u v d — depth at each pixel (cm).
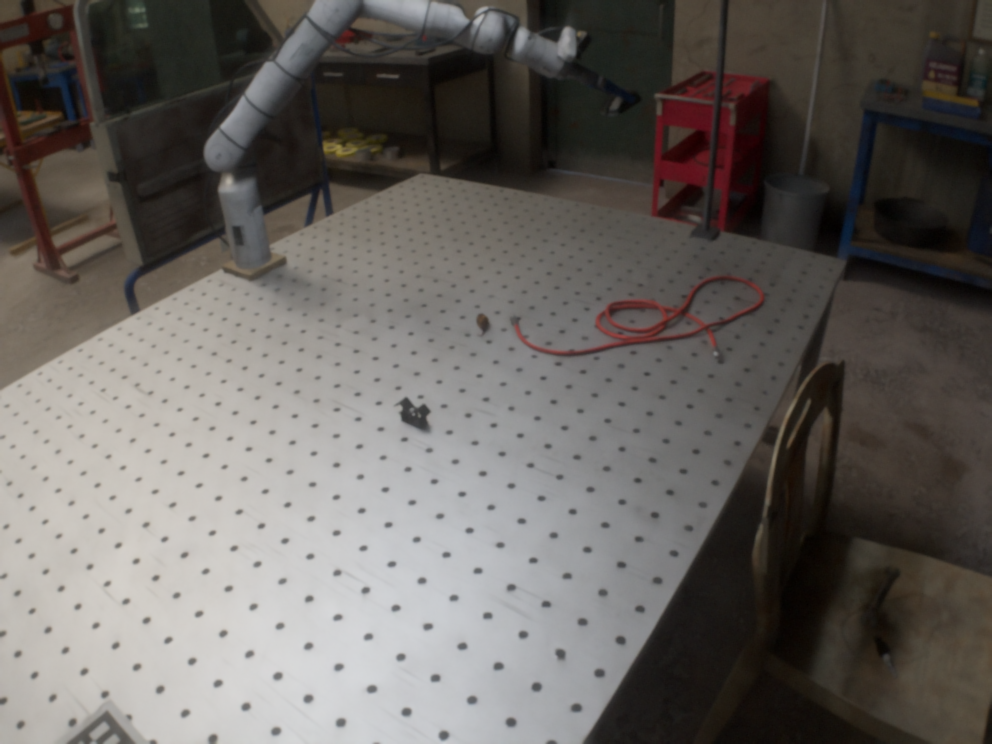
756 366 122.3
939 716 93.1
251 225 157.7
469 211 190.2
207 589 85.5
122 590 85.1
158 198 243.1
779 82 332.4
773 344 128.1
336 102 496.8
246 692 73.0
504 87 419.5
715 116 154.3
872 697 97.9
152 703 71.2
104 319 309.9
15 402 122.9
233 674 74.9
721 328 133.6
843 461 207.9
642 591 83.2
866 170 326.5
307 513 96.8
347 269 162.9
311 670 75.5
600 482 99.8
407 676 74.8
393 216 190.3
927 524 182.9
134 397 122.6
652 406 114.0
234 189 152.2
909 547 176.6
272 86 136.7
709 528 91.1
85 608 82.3
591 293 147.5
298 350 133.7
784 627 111.0
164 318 147.8
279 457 107.2
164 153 239.4
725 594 169.9
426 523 94.6
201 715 70.3
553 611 81.5
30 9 294.9
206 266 352.0
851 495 195.3
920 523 183.5
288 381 124.8
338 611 82.6
